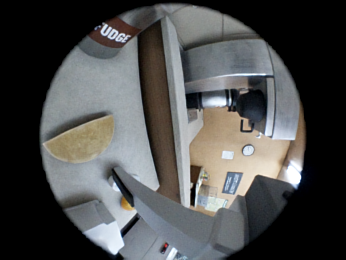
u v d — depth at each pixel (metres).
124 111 0.202
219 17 0.122
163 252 0.560
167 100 0.241
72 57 0.065
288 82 0.131
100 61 0.119
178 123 0.234
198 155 2.255
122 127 0.201
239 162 1.737
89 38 0.058
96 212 0.094
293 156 0.824
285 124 0.184
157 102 0.260
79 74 0.091
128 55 0.179
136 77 0.223
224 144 1.827
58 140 0.066
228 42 0.197
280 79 0.149
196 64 0.295
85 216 0.074
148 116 0.296
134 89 0.223
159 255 0.521
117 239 0.088
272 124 0.221
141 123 0.261
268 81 0.183
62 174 0.076
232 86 0.383
